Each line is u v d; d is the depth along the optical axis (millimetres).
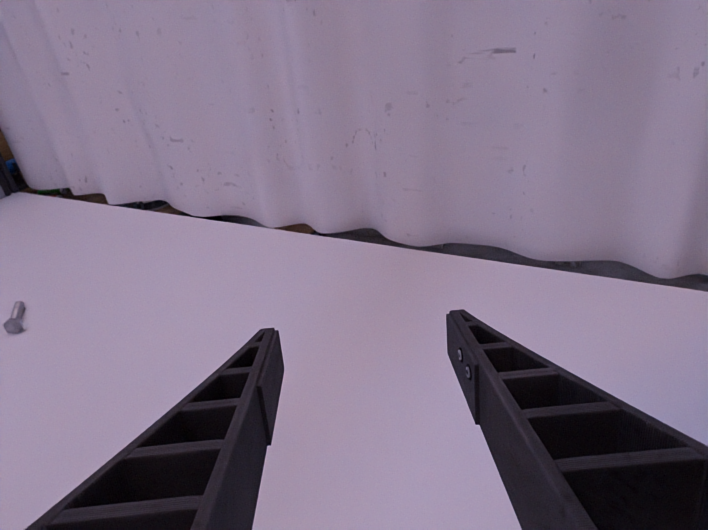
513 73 424
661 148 410
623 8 370
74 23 573
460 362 121
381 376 368
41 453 331
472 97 447
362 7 447
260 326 430
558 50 392
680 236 426
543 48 399
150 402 363
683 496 75
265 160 549
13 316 452
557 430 86
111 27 567
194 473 86
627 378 350
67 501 75
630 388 342
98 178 707
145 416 351
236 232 588
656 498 74
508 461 90
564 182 443
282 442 324
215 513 71
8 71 666
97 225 631
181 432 98
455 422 328
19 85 676
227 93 533
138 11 517
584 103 407
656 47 380
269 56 498
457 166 485
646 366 359
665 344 377
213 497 73
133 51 553
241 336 420
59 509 73
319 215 559
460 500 281
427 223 515
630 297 429
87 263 548
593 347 379
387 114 472
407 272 487
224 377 111
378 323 422
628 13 371
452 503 280
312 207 561
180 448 85
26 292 505
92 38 581
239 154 570
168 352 409
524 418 85
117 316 458
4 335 445
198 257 542
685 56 373
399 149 483
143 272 523
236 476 84
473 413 112
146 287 497
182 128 574
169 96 557
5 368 407
